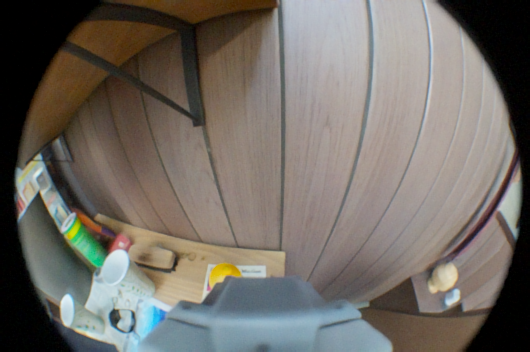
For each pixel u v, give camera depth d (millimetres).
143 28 51
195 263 299
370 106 133
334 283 471
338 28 84
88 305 123
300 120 158
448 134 114
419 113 117
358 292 588
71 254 141
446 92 79
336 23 80
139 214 326
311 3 68
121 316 153
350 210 234
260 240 310
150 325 164
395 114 130
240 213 263
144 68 115
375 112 135
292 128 165
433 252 340
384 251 316
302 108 149
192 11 59
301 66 120
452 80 62
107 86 118
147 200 280
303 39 100
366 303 792
